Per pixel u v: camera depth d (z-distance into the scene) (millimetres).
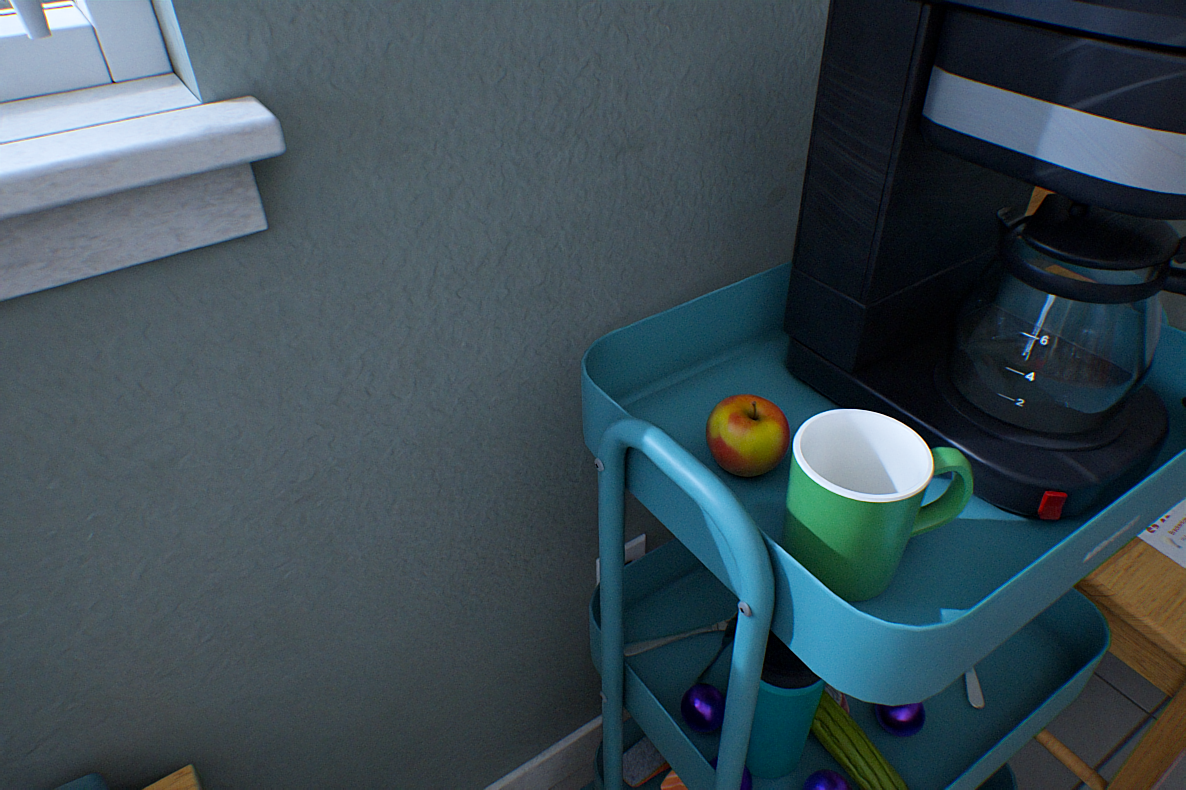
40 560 561
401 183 571
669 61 647
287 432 621
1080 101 431
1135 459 568
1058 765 1152
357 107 527
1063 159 448
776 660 638
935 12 487
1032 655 821
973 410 604
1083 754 1164
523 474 796
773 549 469
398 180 568
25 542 548
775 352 744
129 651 640
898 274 611
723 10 652
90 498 558
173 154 434
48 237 455
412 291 620
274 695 756
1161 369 651
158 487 583
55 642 599
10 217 409
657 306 783
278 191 526
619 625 687
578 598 960
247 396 586
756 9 670
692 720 743
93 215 462
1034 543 559
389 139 550
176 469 584
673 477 494
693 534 543
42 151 419
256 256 539
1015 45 449
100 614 609
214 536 631
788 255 858
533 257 669
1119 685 1248
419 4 516
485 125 585
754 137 742
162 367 541
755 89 714
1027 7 437
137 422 550
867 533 481
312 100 509
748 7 664
